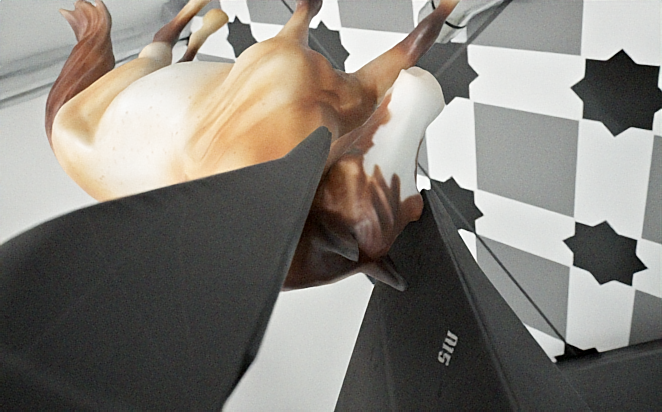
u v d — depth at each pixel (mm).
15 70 687
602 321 551
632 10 409
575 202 513
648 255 485
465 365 67
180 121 161
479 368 64
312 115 145
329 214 94
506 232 587
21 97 699
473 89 538
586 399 547
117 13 756
